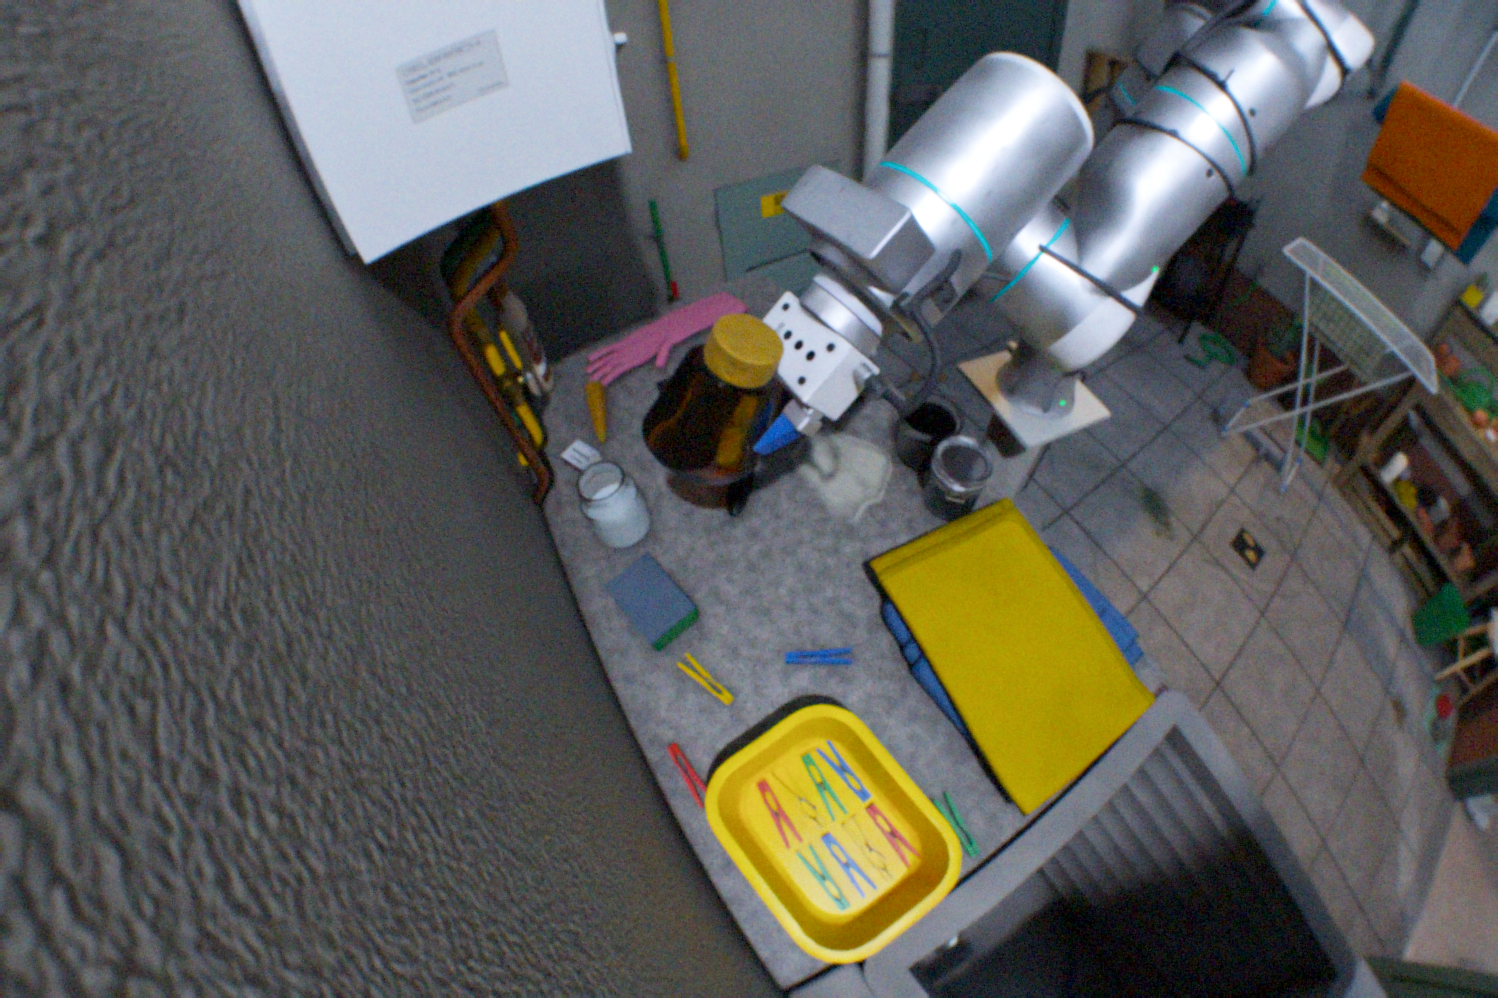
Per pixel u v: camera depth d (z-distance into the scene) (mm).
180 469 79
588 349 865
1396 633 1131
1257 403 1908
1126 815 500
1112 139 275
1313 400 1721
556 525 650
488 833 159
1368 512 1430
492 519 410
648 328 865
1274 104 182
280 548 121
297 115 164
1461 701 806
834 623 558
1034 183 242
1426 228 661
